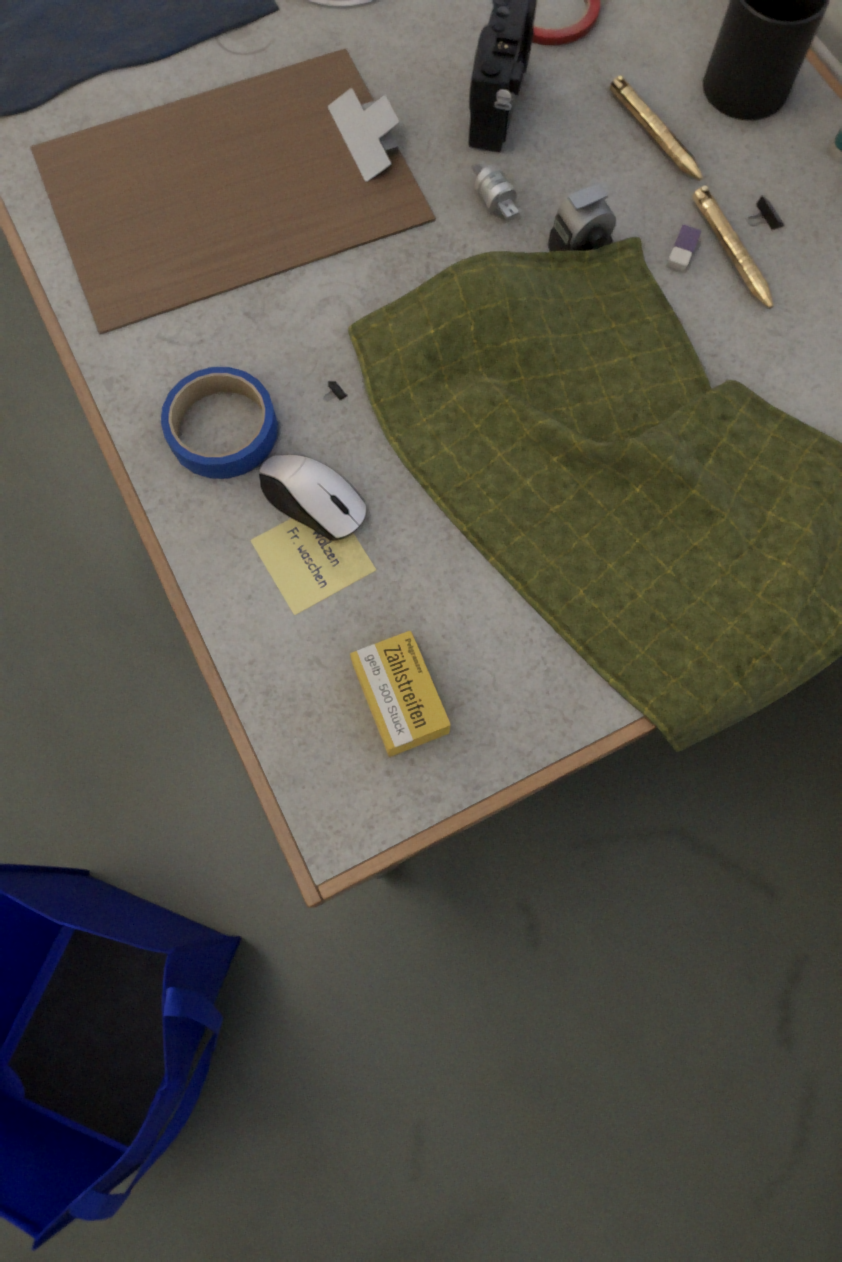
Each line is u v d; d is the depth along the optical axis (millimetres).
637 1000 1334
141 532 742
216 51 902
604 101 885
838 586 726
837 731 1459
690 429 756
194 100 879
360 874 661
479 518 744
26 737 1448
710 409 761
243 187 847
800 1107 1292
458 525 742
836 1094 1297
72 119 874
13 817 1410
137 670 1483
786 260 829
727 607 721
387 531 744
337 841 668
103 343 798
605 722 696
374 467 762
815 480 741
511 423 761
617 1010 1330
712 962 1351
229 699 700
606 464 739
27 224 836
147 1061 1303
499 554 734
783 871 1392
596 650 710
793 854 1399
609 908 1374
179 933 1177
